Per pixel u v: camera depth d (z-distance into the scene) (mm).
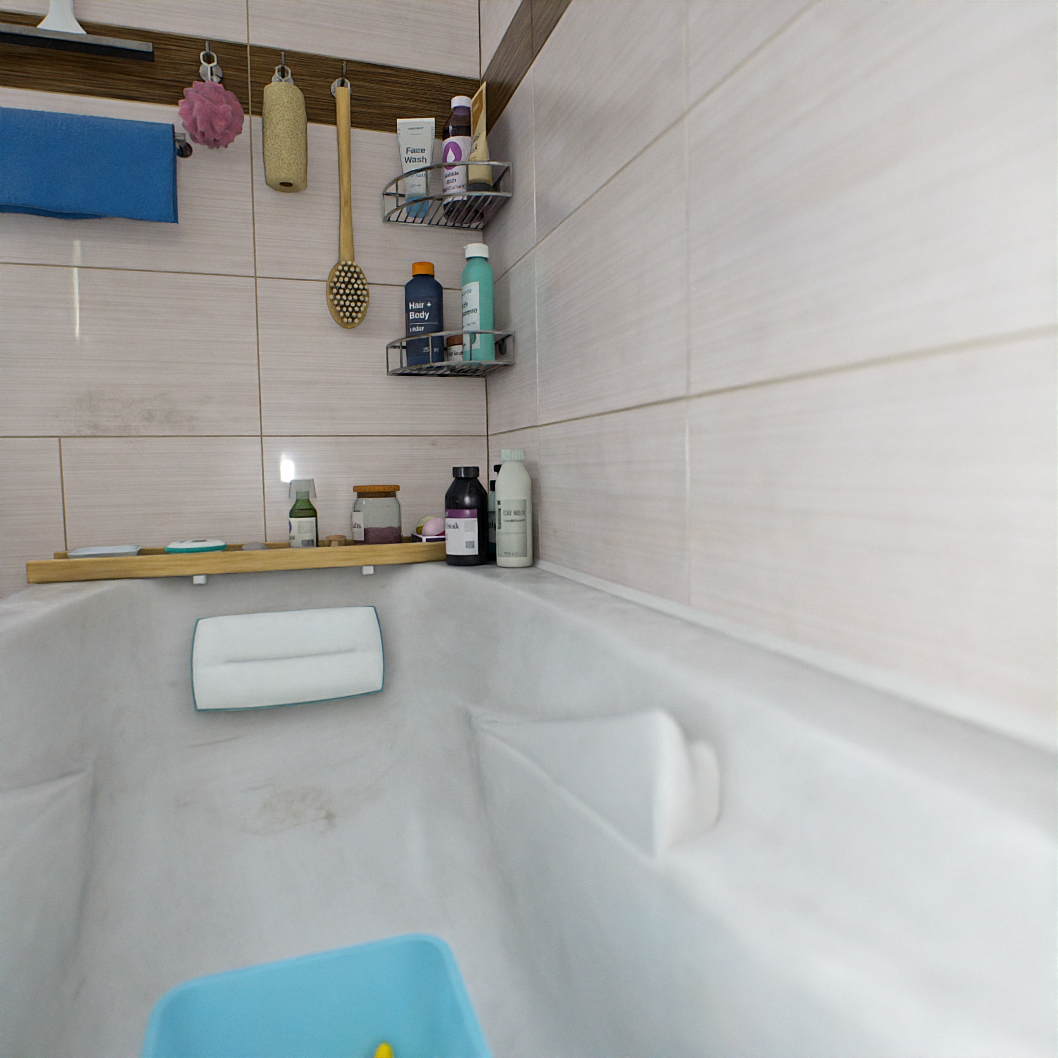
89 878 698
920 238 411
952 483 398
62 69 1039
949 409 398
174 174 1078
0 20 1010
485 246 1123
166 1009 557
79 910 645
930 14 396
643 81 706
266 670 961
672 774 432
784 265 523
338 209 1176
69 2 1004
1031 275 351
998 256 367
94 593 881
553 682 713
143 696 908
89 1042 624
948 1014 261
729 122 577
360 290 1168
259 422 1158
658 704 521
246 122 1123
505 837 718
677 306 665
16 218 1033
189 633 996
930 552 414
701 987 384
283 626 997
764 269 545
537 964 669
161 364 1107
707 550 634
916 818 309
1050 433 345
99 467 1088
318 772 957
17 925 496
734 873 387
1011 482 365
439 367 1176
